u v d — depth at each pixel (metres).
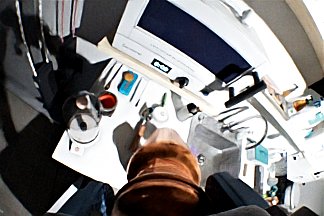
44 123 1.206
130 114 0.716
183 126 0.833
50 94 0.692
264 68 0.288
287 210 1.431
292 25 0.340
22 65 0.672
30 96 1.115
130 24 0.307
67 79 0.843
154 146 0.130
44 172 1.033
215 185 0.066
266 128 0.622
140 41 0.344
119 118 0.683
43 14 0.594
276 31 0.398
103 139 0.610
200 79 0.393
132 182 0.071
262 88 0.270
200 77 0.387
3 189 0.709
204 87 0.413
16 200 0.749
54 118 1.238
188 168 0.118
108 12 0.558
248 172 0.906
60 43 0.792
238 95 0.327
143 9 0.271
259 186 0.888
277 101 0.499
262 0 0.331
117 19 0.584
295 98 0.595
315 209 0.945
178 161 0.118
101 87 0.699
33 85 0.878
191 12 0.248
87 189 0.063
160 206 0.058
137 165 0.123
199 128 0.940
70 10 0.566
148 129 0.729
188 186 0.068
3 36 0.457
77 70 0.927
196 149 1.022
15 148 0.952
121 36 0.344
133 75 0.779
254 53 0.270
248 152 1.006
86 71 0.983
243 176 0.899
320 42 0.210
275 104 0.475
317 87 0.445
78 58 0.876
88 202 0.053
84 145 0.512
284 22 0.351
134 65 0.413
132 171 0.124
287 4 0.289
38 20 0.636
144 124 0.694
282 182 1.566
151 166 0.104
